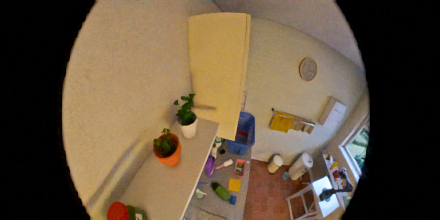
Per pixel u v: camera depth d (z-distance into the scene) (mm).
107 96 144
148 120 315
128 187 204
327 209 418
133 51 190
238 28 338
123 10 107
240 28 335
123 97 196
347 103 641
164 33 280
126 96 206
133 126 247
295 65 896
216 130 449
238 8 634
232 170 1061
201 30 389
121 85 182
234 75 467
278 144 1647
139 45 202
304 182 1405
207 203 771
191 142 393
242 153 1175
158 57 296
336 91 704
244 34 345
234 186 907
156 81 320
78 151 69
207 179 975
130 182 220
